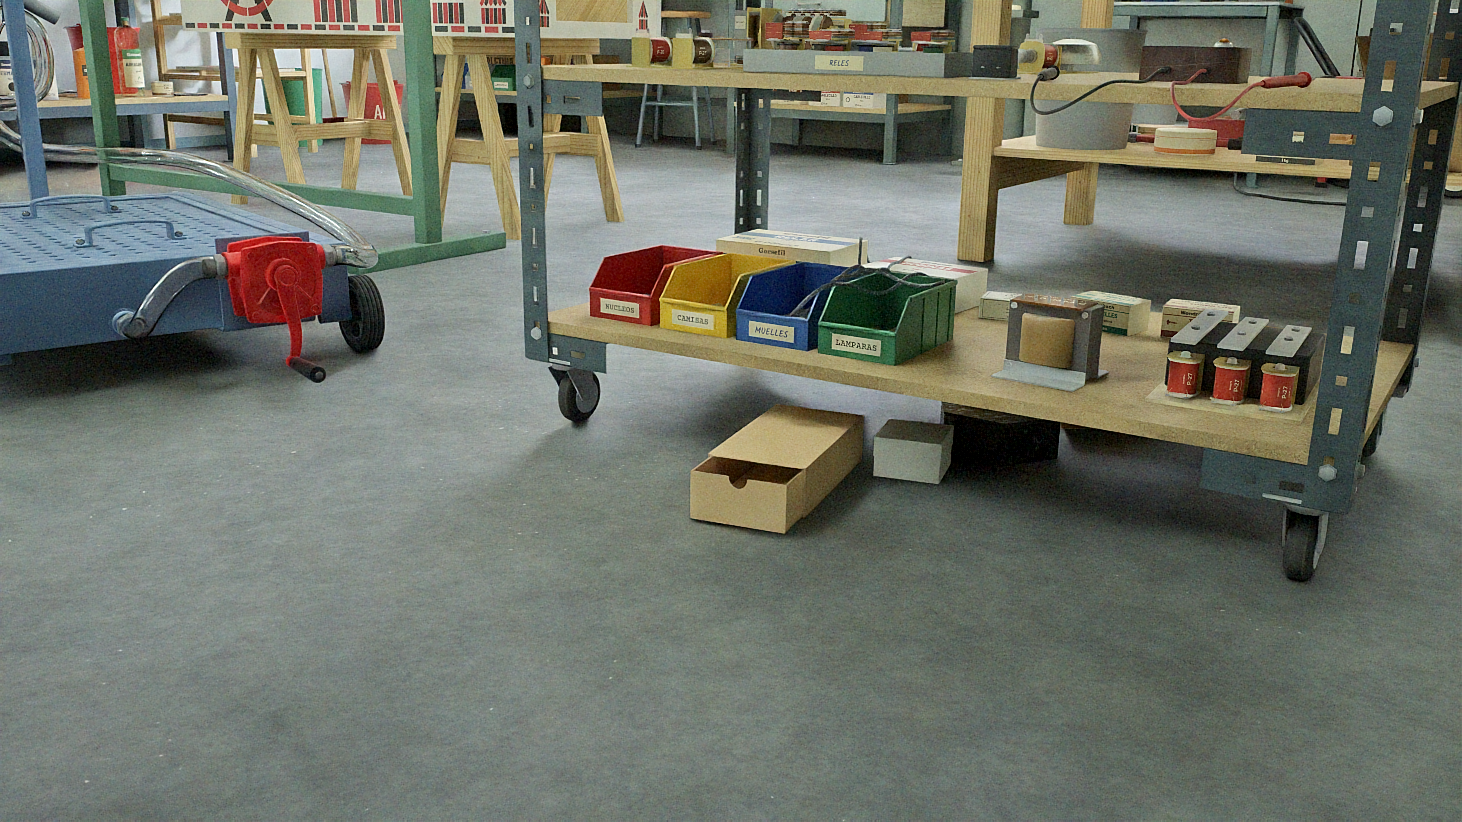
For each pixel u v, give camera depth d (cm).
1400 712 100.5
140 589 118.9
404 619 113.7
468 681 103.0
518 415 175.0
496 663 106.0
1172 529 137.7
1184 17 514.3
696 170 499.3
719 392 187.9
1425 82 145.7
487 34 306.1
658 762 91.9
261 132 372.1
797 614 115.9
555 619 114.2
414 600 117.5
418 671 104.5
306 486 146.5
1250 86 112.1
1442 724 98.8
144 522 135.0
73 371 193.7
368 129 400.0
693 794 88.1
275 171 471.8
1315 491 117.1
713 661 106.9
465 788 88.4
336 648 108.1
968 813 86.5
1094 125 290.2
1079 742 95.5
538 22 153.5
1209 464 122.1
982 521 139.1
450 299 250.4
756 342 153.9
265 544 129.8
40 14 242.9
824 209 391.2
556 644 109.5
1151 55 132.6
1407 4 104.3
